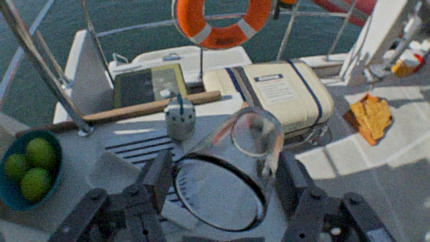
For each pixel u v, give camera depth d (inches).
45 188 9.18
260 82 45.63
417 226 38.95
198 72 59.37
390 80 73.84
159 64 60.48
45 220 9.61
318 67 65.46
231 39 44.15
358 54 60.33
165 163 4.71
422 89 73.12
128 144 13.07
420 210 41.58
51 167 10.48
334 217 3.16
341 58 68.80
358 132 56.94
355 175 48.77
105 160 11.61
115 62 63.48
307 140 50.49
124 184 11.43
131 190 3.54
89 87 36.23
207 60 62.42
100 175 11.43
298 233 2.47
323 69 67.70
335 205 3.33
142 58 109.69
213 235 10.28
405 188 45.95
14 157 9.38
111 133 13.54
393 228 39.53
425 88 73.90
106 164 11.78
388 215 41.74
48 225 9.47
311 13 48.51
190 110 12.10
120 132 13.64
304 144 53.97
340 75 70.96
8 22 5.98
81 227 2.68
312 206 3.15
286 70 48.72
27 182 8.66
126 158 12.49
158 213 4.16
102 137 13.31
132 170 11.68
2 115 12.68
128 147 12.96
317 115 43.27
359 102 60.85
